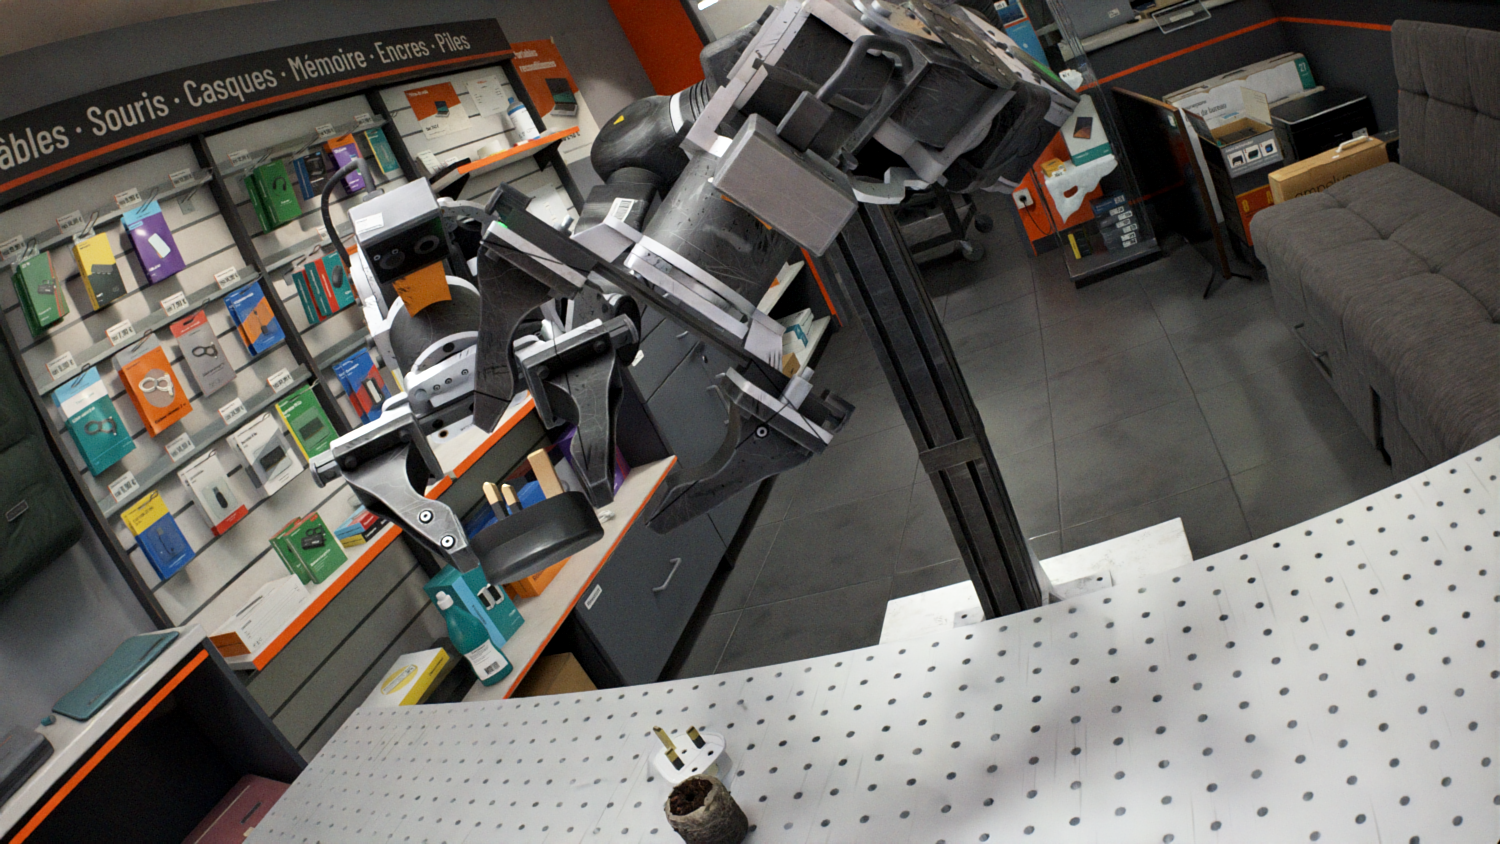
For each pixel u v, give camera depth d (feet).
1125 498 5.953
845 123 1.035
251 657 3.963
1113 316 9.063
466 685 5.272
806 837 1.411
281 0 6.651
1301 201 5.704
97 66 4.707
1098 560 3.259
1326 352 4.840
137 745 3.750
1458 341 3.004
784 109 1.046
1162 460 6.098
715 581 8.110
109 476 4.186
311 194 6.125
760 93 1.039
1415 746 0.790
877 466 8.763
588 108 11.291
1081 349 8.750
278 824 2.203
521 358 1.237
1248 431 5.708
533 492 6.565
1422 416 2.998
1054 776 1.249
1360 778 0.826
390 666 5.703
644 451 7.942
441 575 5.788
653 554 7.025
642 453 7.960
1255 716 1.086
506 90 9.469
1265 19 9.055
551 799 1.865
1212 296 8.099
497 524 1.063
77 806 3.190
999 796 1.276
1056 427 7.540
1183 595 1.465
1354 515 1.313
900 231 2.519
